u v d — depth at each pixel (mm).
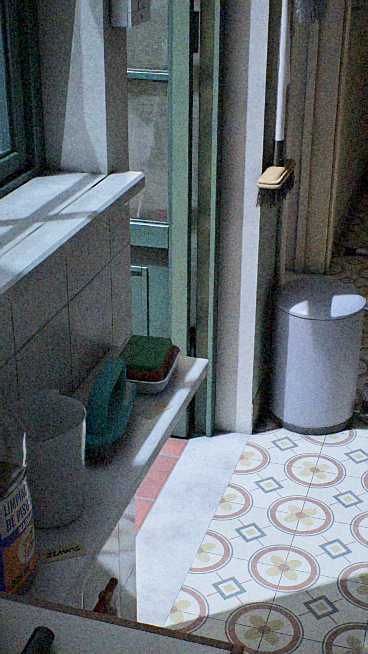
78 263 1229
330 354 2491
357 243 3960
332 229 3623
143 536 2193
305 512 2282
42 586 923
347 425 2630
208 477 2411
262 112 2214
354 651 1874
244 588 2037
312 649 1878
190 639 739
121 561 1590
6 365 1063
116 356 1314
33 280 995
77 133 1274
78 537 992
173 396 1262
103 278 1325
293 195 3550
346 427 2629
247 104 2217
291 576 2073
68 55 1232
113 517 1025
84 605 1435
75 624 752
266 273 2512
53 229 1086
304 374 2523
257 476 2417
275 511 2284
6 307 1043
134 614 1711
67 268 1195
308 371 2516
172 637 741
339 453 2517
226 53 2181
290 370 2541
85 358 1299
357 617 1960
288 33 2150
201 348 2486
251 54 2166
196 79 2263
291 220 3594
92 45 1217
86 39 1216
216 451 2520
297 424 2595
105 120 1254
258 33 2142
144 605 1986
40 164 1288
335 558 2129
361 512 2284
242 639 1901
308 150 3450
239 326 2466
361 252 3818
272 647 1882
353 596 2018
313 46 3293
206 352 2487
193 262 2467
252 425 2591
